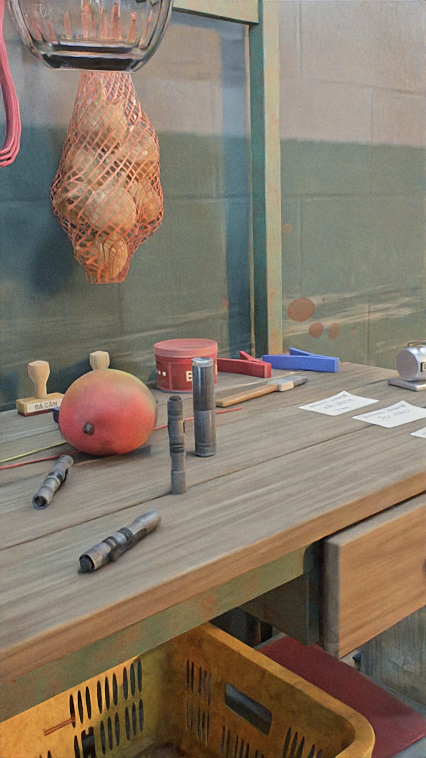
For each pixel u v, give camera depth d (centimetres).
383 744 97.5
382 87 140.7
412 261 155.7
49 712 97.6
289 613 64.4
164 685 108.9
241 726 98.4
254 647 135.9
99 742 102.1
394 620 65.9
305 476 66.6
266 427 81.9
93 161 89.3
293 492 62.9
